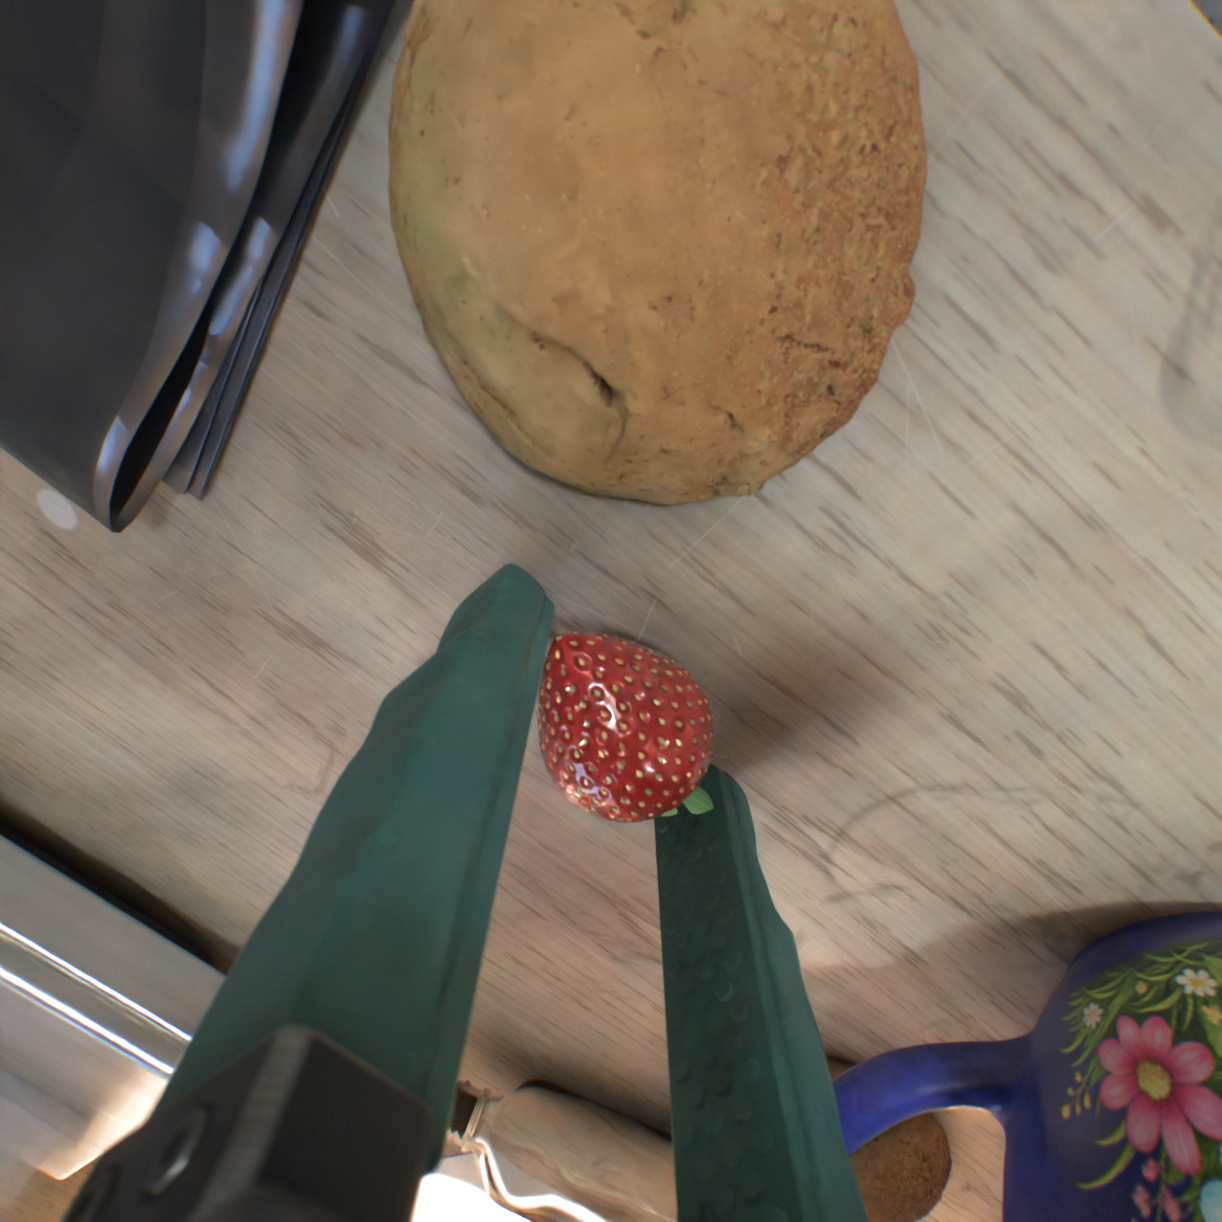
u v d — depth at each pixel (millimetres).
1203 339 94
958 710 135
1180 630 116
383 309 121
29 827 273
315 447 141
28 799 260
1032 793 141
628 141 74
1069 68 83
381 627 163
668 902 128
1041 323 98
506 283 84
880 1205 202
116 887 282
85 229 108
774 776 156
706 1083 96
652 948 205
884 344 96
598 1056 252
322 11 94
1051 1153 122
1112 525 110
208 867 251
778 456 102
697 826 138
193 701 198
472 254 84
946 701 135
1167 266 91
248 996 55
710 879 125
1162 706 124
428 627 159
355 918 55
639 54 71
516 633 111
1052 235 92
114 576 178
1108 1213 108
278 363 132
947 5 83
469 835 72
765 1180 82
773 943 112
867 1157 200
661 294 81
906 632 129
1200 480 103
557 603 146
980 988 177
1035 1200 121
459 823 72
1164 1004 125
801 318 86
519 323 87
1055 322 97
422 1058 51
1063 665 124
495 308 87
